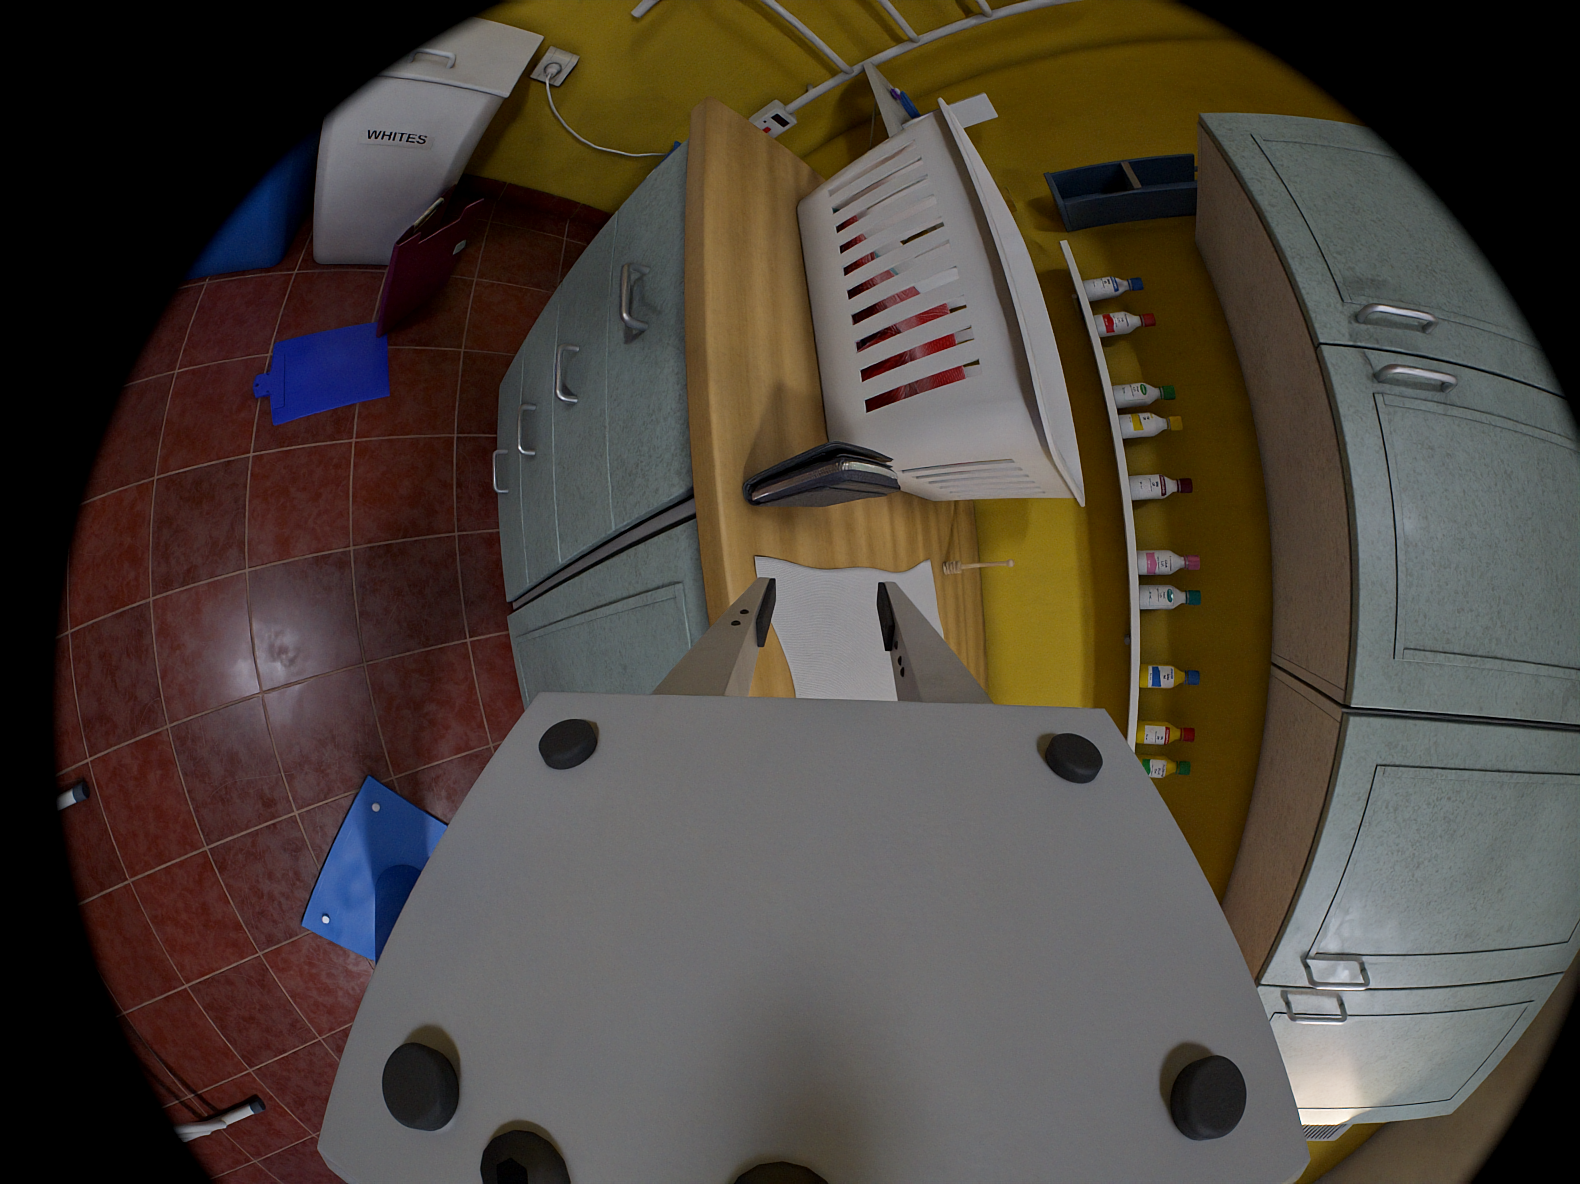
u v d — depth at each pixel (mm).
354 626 557
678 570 385
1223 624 563
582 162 465
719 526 311
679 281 294
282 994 325
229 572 291
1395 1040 202
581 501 476
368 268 303
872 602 483
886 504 501
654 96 320
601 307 375
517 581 700
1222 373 428
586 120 327
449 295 512
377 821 600
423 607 686
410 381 529
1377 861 259
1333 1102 257
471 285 545
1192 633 601
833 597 425
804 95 384
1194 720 630
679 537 373
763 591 132
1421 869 214
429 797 714
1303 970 325
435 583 702
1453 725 181
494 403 719
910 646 105
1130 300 464
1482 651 142
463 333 587
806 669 398
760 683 353
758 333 310
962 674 95
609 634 496
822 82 360
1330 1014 290
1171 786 677
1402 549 195
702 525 322
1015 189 460
